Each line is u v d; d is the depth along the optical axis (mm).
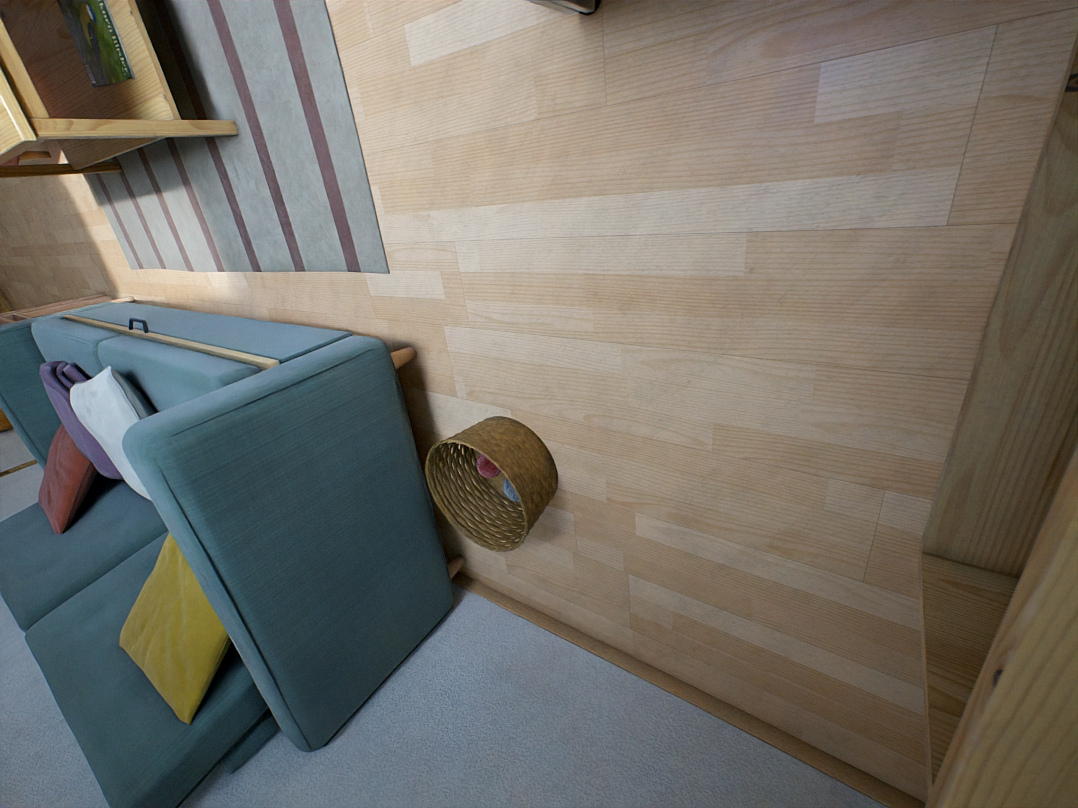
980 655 528
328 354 1035
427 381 1274
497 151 869
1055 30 467
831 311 672
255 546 919
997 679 242
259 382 926
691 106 665
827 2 547
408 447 1205
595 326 906
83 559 1598
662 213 749
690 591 1048
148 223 1876
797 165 625
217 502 850
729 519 913
